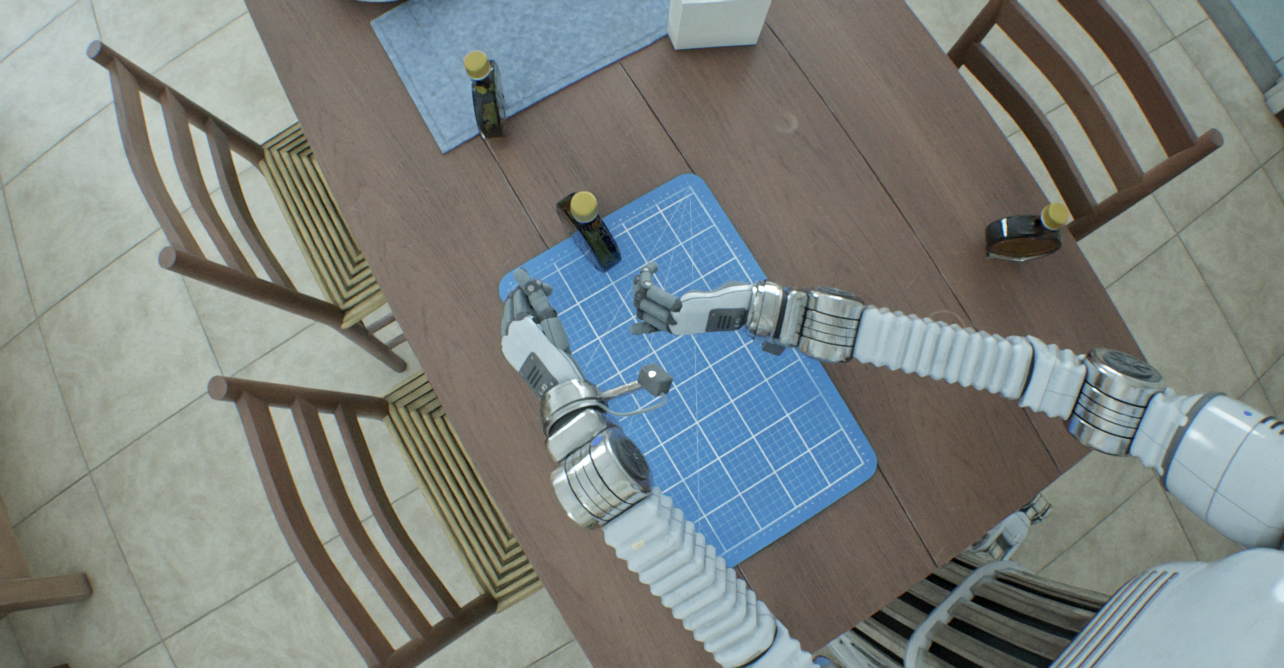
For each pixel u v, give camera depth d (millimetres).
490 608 1170
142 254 1767
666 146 1023
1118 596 686
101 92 1846
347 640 1623
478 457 953
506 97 1029
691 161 1020
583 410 695
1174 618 578
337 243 1303
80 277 1756
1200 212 1822
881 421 966
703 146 1024
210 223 1000
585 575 931
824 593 929
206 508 1666
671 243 998
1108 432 737
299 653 1616
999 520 946
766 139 1027
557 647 1630
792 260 999
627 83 1038
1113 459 1709
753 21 987
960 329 794
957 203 1016
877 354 802
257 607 1631
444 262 993
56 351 1722
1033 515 1441
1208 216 1821
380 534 1665
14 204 1790
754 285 820
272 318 1743
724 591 687
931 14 1900
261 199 1792
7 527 1441
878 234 1007
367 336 1424
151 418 1699
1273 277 1796
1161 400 700
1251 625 495
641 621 922
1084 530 1680
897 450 960
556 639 1633
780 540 940
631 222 1002
